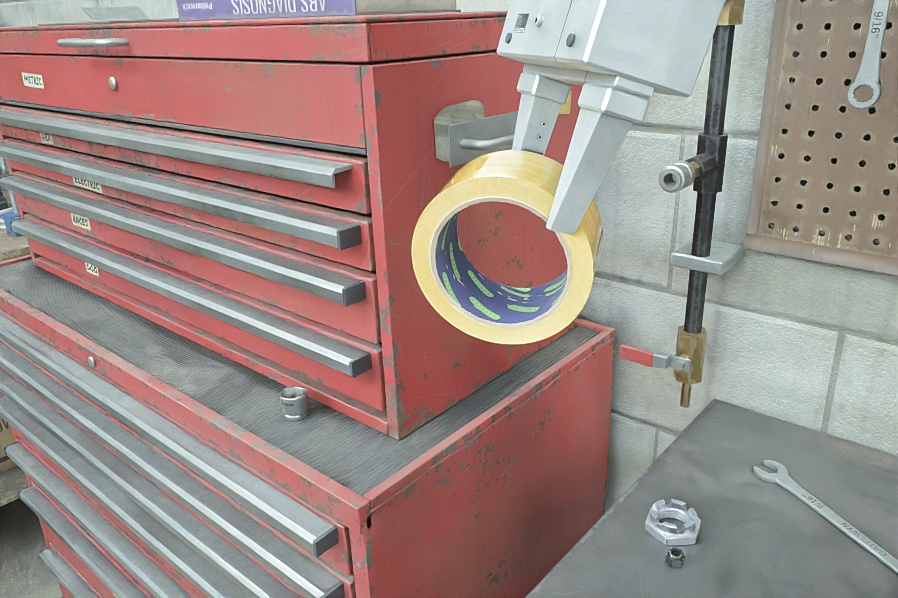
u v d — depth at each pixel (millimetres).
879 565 612
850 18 662
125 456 881
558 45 334
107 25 824
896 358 750
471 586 783
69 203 1002
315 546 624
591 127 331
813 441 786
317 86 623
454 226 434
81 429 1049
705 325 881
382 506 628
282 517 657
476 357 781
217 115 739
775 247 772
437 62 630
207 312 830
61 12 1751
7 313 1108
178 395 795
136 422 825
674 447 784
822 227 734
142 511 971
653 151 856
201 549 811
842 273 759
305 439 715
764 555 627
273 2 747
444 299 415
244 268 745
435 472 680
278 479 681
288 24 620
